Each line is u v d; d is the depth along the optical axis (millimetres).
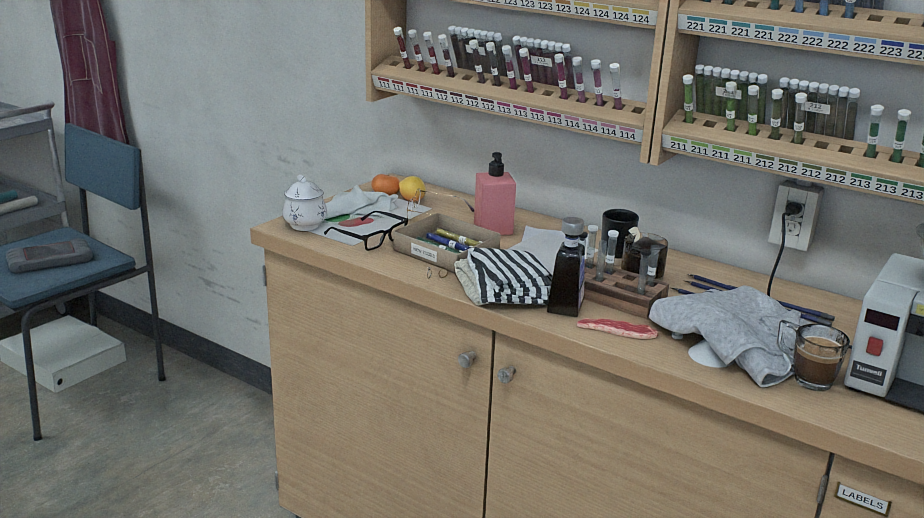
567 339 1600
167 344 3282
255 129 2646
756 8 1608
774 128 1654
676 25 1670
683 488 1580
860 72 1639
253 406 2947
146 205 2851
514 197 1989
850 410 1421
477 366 1769
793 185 1764
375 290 1866
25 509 2464
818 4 1582
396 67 2118
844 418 1399
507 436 1783
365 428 2029
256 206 2756
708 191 1896
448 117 2225
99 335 3186
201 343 3159
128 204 2815
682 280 1838
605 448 1651
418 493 1995
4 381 3035
